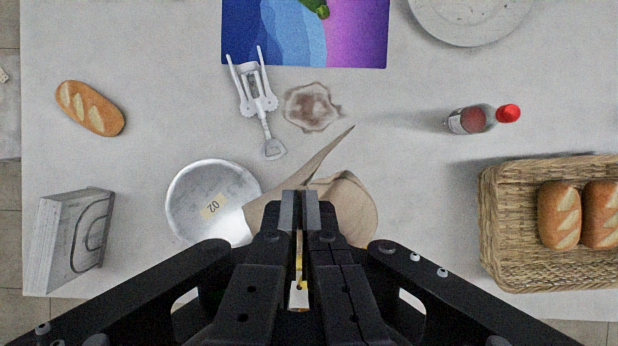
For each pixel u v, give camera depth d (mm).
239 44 614
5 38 1368
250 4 609
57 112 629
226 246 106
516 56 611
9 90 928
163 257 642
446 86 616
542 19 606
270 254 103
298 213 144
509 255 626
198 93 623
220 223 571
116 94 626
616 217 575
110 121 593
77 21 619
